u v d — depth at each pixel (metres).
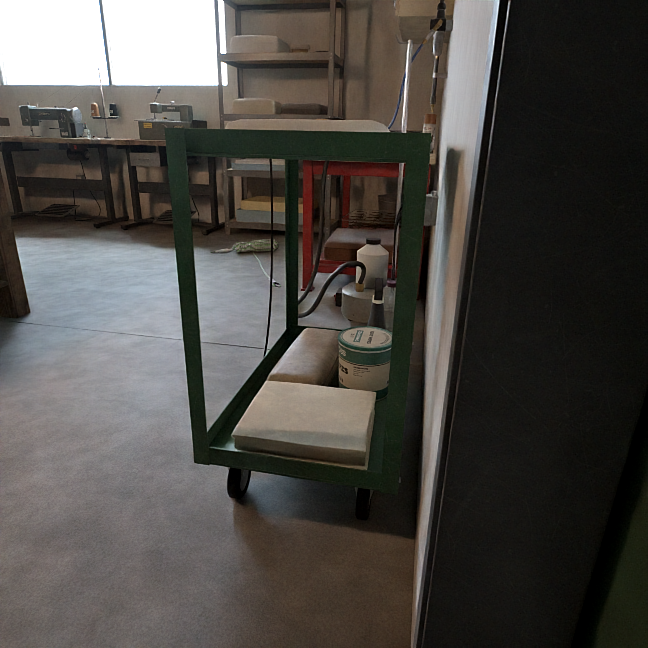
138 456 1.296
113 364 1.808
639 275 0.375
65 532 1.045
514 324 0.408
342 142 0.776
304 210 2.569
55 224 4.510
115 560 0.979
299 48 3.669
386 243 2.663
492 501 0.473
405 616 0.878
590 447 0.432
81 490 1.168
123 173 4.717
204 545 1.020
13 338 2.015
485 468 0.462
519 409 0.434
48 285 2.719
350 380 1.309
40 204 5.027
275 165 3.941
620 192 0.358
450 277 0.697
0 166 4.970
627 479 0.456
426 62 3.857
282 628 0.851
